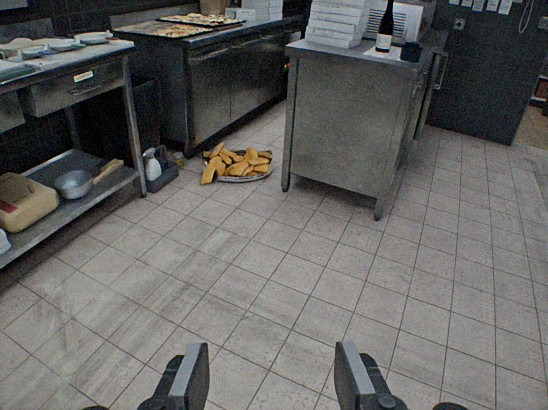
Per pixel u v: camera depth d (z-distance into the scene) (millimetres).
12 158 1962
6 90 1216
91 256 1768
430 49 2071
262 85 3142
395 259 1868
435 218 2187
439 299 1648
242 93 2867
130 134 1964
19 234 1570
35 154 2093
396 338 1466
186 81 2255
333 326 1509
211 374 1302
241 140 2937
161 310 1529
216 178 2398
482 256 1911
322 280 1727
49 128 2130
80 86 1517
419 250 1934
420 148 3018
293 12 3248
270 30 2988
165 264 1759
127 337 1405
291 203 2241
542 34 2663
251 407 1207
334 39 1873
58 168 2069
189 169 2520
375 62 1661
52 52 1364
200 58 2197
